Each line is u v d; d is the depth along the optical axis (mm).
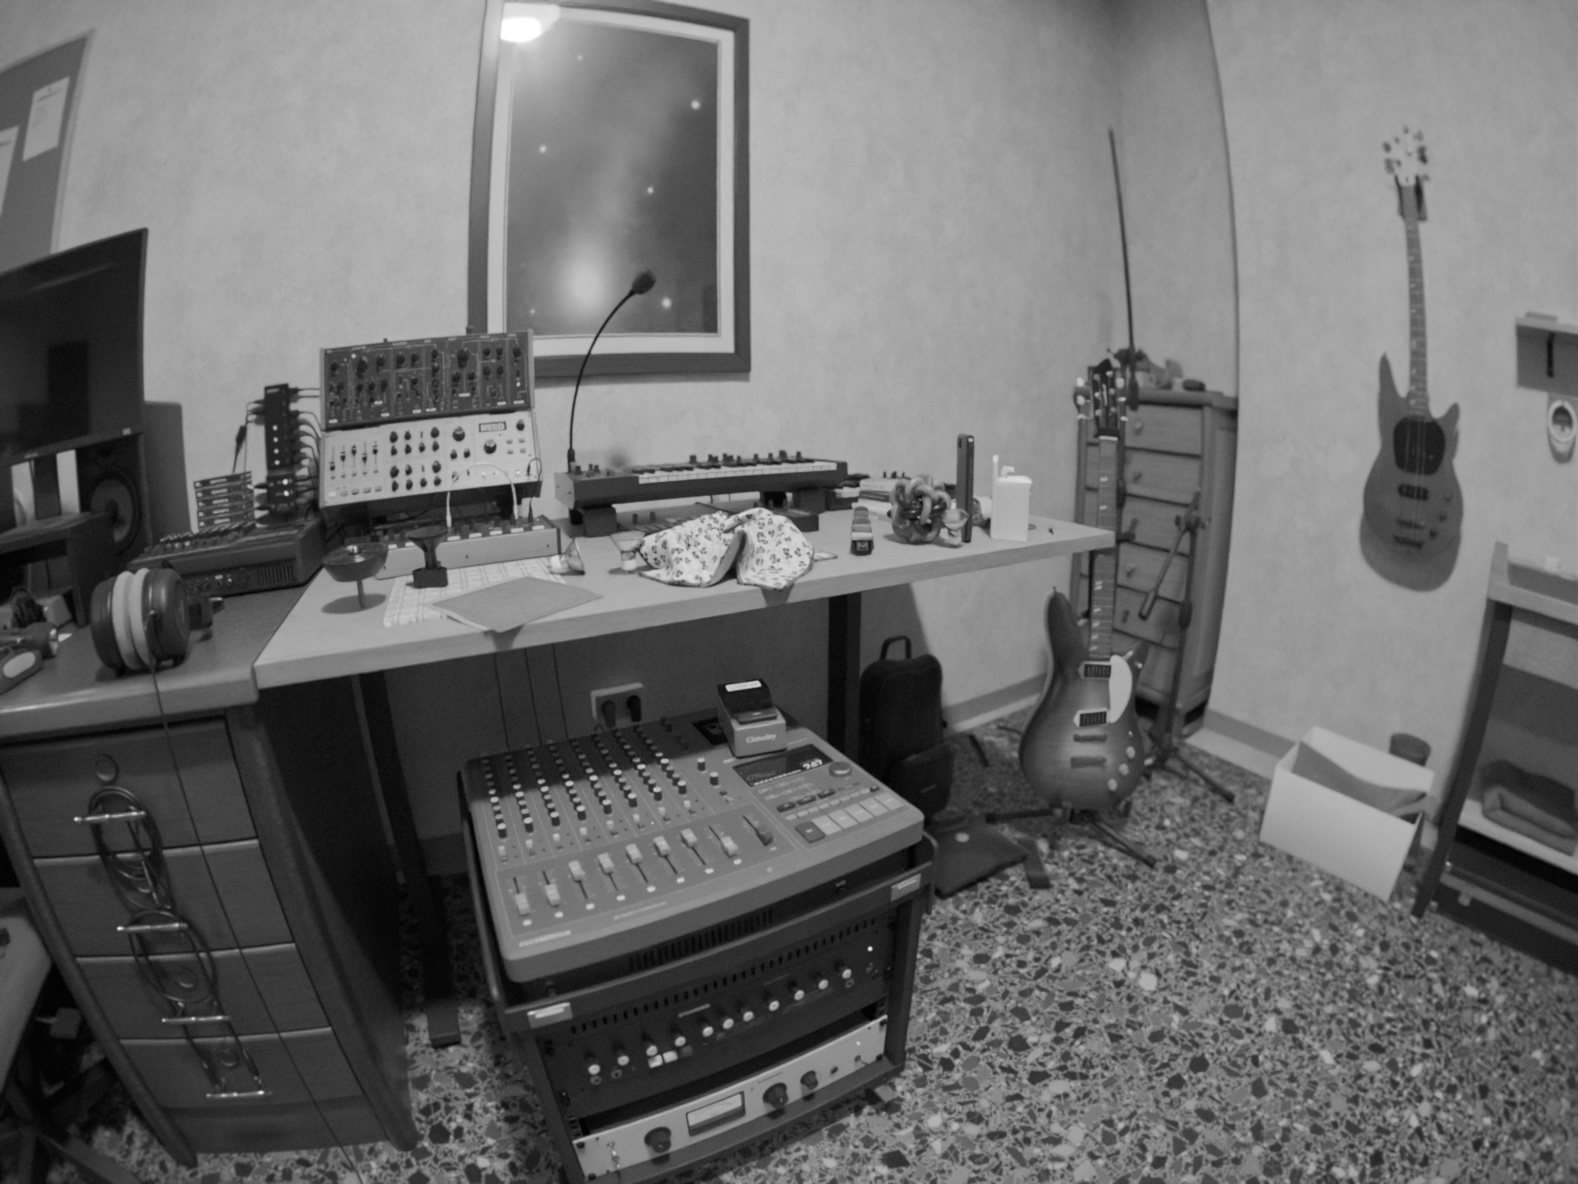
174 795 536
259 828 589
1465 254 1024
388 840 1397
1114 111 2195
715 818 801
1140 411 2029
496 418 1174
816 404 1769
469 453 1125
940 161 1823
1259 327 1716
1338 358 1486
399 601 795
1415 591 1341
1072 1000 1066
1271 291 1649
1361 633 1517
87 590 668
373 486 1034
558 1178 743
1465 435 1141
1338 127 1279
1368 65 1108
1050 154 2046
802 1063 814
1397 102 1069
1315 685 1672
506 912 613
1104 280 2283
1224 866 1356
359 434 1048
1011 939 1253
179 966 542
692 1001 699
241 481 970
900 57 1689
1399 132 1065
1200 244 2060
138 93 756
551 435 1451
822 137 1626
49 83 577
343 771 1020
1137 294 2366
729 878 689
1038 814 1611
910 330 1875
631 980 616
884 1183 758
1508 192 835
